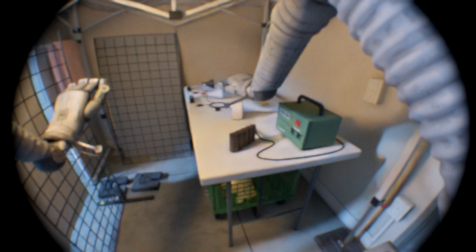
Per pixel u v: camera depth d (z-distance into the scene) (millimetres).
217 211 1039
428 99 144
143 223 1154
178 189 1445
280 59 395
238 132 696
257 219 949
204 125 923
